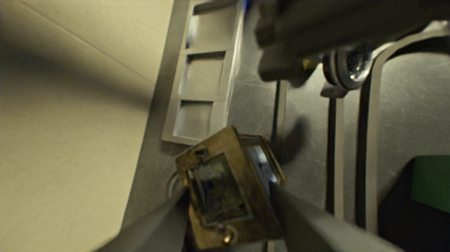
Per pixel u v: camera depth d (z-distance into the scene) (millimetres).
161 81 307
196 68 269
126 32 248
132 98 271
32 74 165
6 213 165
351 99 181
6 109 154
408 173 155
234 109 235
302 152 190
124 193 282
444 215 145
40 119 172
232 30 254
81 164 212
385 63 177
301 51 57
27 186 172
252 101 227
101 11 215
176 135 257
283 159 197
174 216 77
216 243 94
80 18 195
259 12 62
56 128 184
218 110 224
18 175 166
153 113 299
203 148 105
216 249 208
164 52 318
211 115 227
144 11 276
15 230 172
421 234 147
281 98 202
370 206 153
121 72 247
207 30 274
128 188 289
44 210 187
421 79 165
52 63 176
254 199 83
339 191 163
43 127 175
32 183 175
